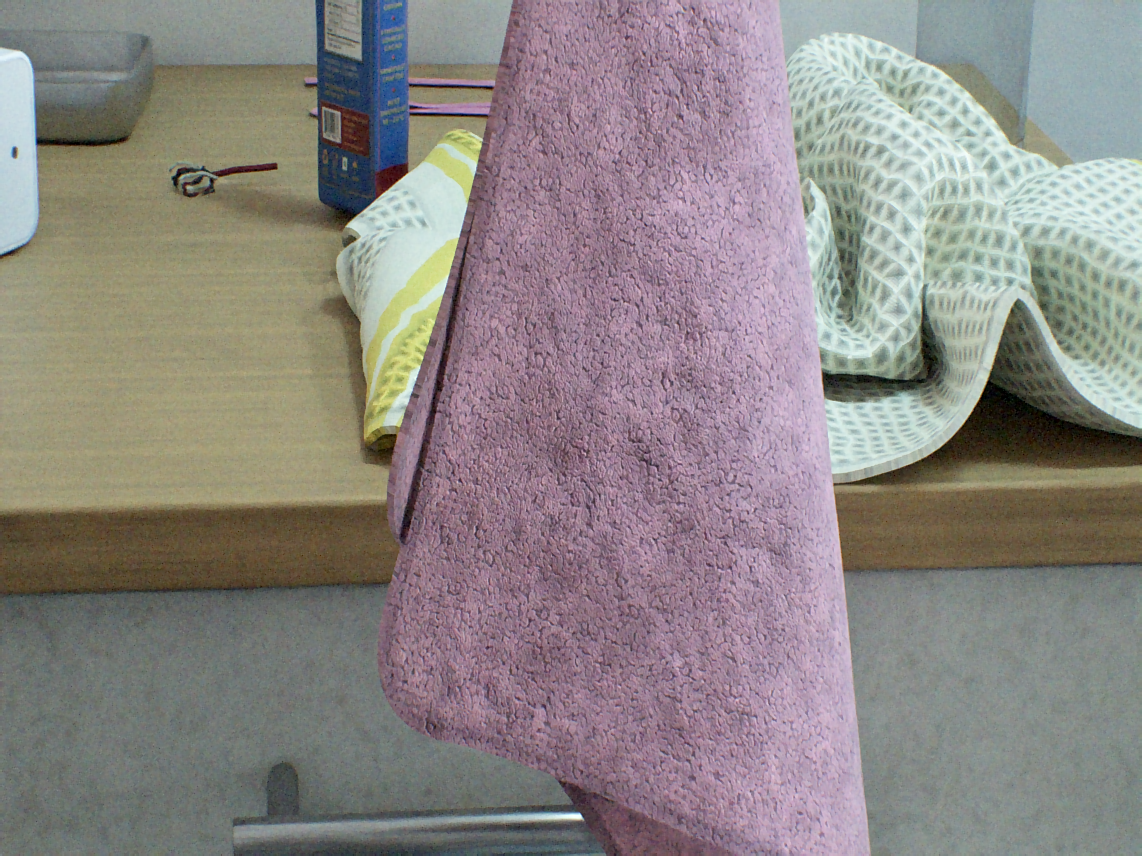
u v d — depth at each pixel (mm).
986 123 950
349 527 733
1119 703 792
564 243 582
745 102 599
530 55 567
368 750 764
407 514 579
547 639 600
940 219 832
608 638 603
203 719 755
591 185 582
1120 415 764
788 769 617
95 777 755
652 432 598
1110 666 788
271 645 752
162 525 726
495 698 599
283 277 911
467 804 773
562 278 583
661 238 591
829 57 959
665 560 603
